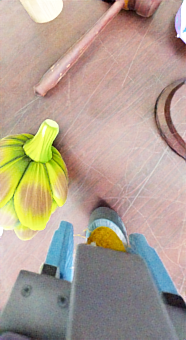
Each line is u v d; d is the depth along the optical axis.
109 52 0.230
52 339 0.051
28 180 0.115
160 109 0.165
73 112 0.209
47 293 0.064
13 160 0.126
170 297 0.068
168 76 0.189
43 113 0.224
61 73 0.218
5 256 0.167
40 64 0.264
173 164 0.153
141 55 0.211
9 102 0.252
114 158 0.172
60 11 0.303
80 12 0.285
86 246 0.064
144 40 0.219
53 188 0.124
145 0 0.204
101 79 0.216
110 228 0.117
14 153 0.132
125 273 0.053
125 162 0.167
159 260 0.087
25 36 0.308
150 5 0.204
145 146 0.167
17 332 0.053
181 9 0.182
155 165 0.157
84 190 0.168
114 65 0.218
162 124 0.159
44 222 0.111
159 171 0.154
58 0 0.285
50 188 0.123
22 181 0.114
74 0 0.305
